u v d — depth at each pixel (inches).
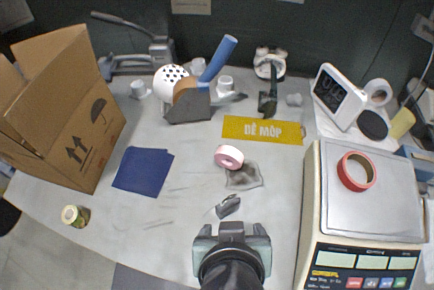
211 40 27.48
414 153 15.53
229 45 15.50
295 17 21.47
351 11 18.18
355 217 12.44
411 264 10.45
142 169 19.48
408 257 10.65
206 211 17.29
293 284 13.47
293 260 14.57
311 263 12.04
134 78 28.41
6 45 31.89
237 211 17.20
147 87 26.94
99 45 31.17
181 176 19.24
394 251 11.05
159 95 22.23
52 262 41.50
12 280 36.16
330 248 12.03
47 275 39.20
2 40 30.36
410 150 16.07
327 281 11.57
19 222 47.09
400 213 12.10
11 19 24.95
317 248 12.18
